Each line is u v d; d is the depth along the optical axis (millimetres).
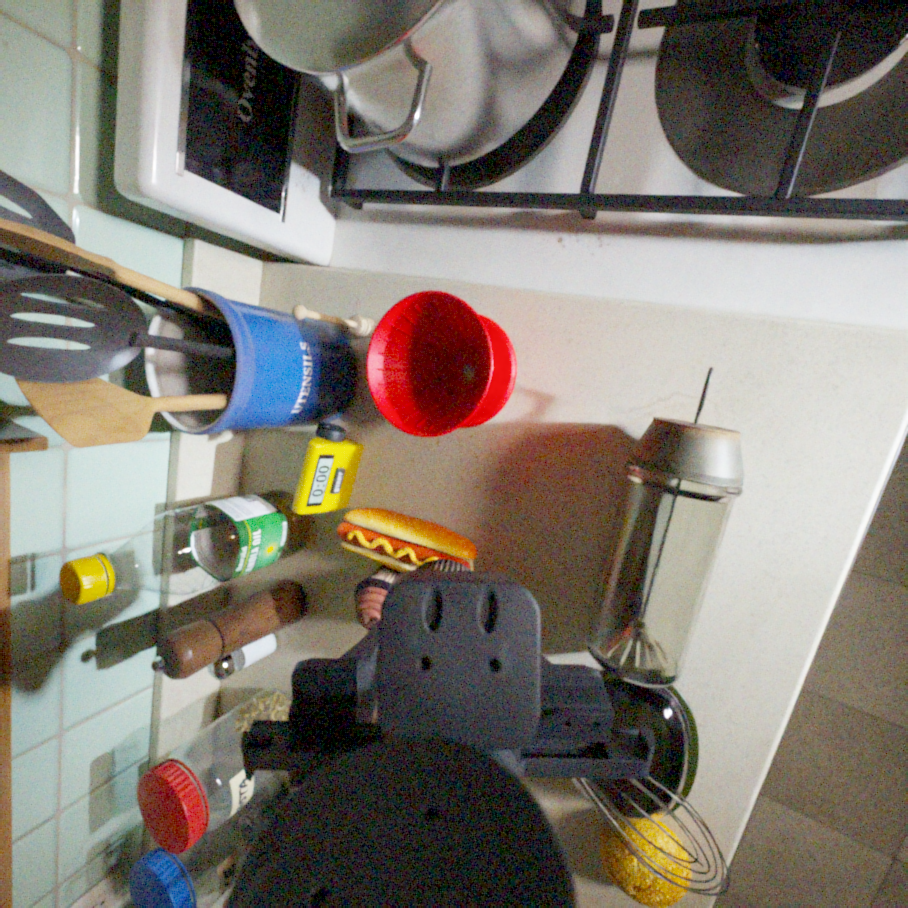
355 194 491
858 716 1086
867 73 325
